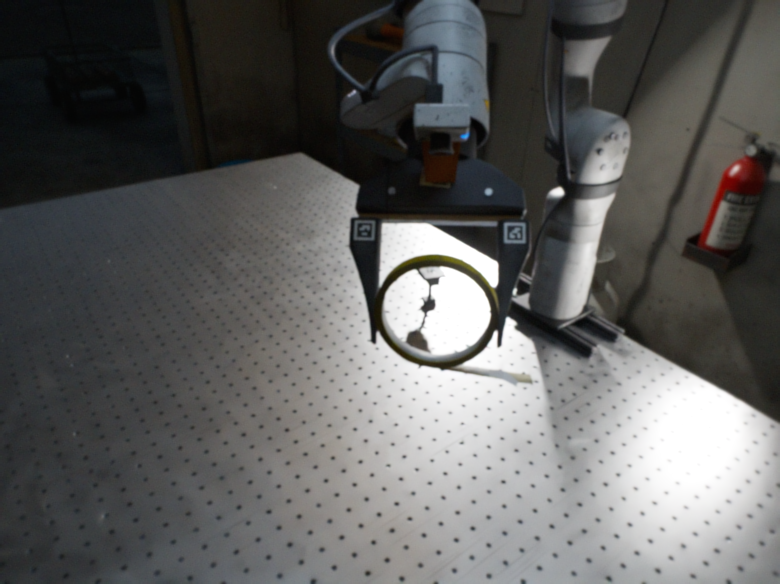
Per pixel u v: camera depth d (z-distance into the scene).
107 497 0.646
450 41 0.429
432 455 0.714
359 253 0.423
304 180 1.507
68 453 0.699
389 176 0.427
